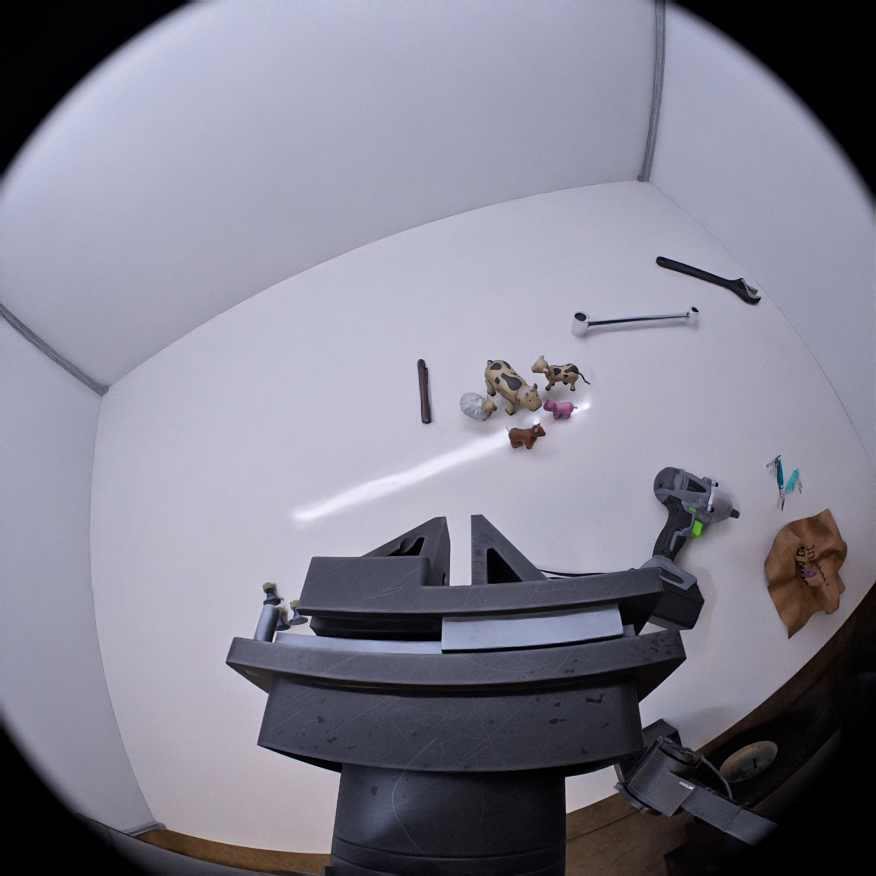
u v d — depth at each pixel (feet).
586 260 2.598
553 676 0.215
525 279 2.601
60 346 2.394
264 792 1.545
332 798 1.512
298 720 0.218
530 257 2.685
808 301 1.800
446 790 0.179
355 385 2.478
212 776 1.598
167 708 1.816
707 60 1.204
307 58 1.442
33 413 2.071
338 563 0.313
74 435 2.584
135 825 1.185
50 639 1.581
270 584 2.017
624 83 1.934
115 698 1.866
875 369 1.312
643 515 1.863
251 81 1.450
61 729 1.215
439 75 1.812
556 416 2.111
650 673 0.219
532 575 0.371
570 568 1.839
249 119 1.707
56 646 1.608
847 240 1.135
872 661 2.264
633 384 2.154
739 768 2.281
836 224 1.165
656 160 2.656
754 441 1.864
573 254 2.640
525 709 0.210
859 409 1.581
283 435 2.432
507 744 0.193
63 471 2.341
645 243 2.600
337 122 1.977
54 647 1.584
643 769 1.002
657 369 2.163
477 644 0.250
